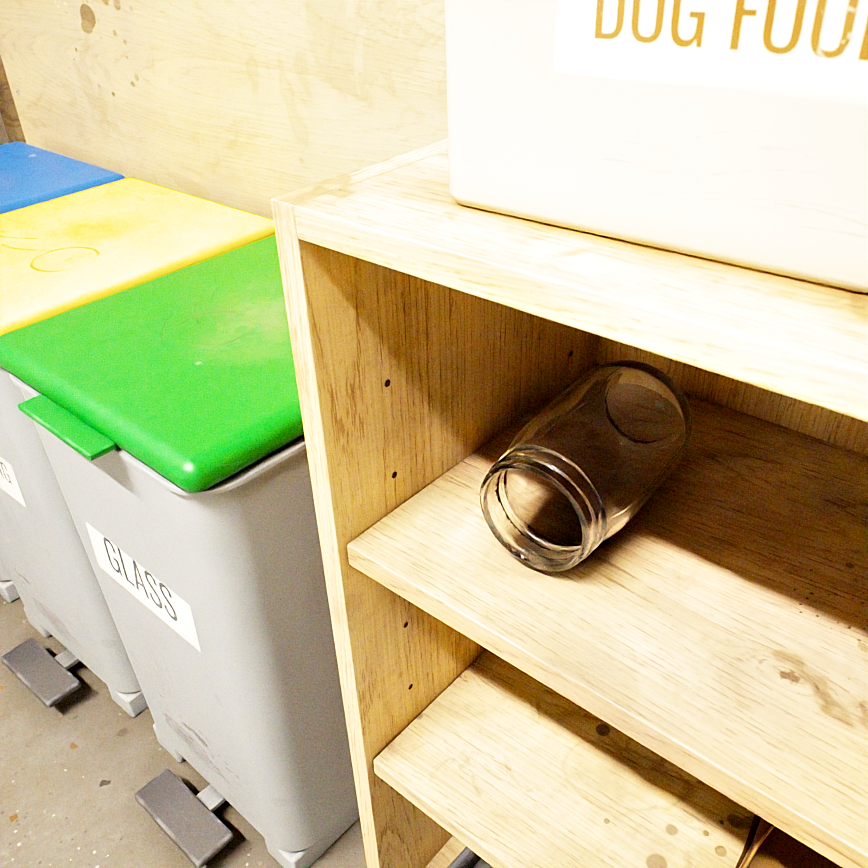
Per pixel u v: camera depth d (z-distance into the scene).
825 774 0.359
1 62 1.450
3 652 1.031
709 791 0.576
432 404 0.513
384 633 0.560
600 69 0.298
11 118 1.495
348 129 0.766
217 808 0.848
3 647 1.038
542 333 0.585
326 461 0.455
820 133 0.264
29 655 0.978
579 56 0.300
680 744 0.374
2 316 0.674
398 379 0.479
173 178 0.992
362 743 0.589
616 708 0.393
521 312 0.555
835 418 0.555
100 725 0.937
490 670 0.669
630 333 0.287
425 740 0.617
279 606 0.607
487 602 0.450
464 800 0.576
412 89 0.697
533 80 0.316
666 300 0.282
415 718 0.635
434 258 0.333
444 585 0.461
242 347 0.616
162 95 0.933
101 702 0.963
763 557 0.472
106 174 0.996
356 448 0.471
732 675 0.404
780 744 0.372
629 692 0.398
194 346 0.620
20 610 1.090
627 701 0.394
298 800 0.729
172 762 0.894
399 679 0.596
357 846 0.811
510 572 0.468
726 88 0.274
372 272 0.432
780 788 0.354
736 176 0.286
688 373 0.614
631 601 0.447
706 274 0.299
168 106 0.934
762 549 0.478
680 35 0.276
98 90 1.015
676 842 0.546
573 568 0.469
